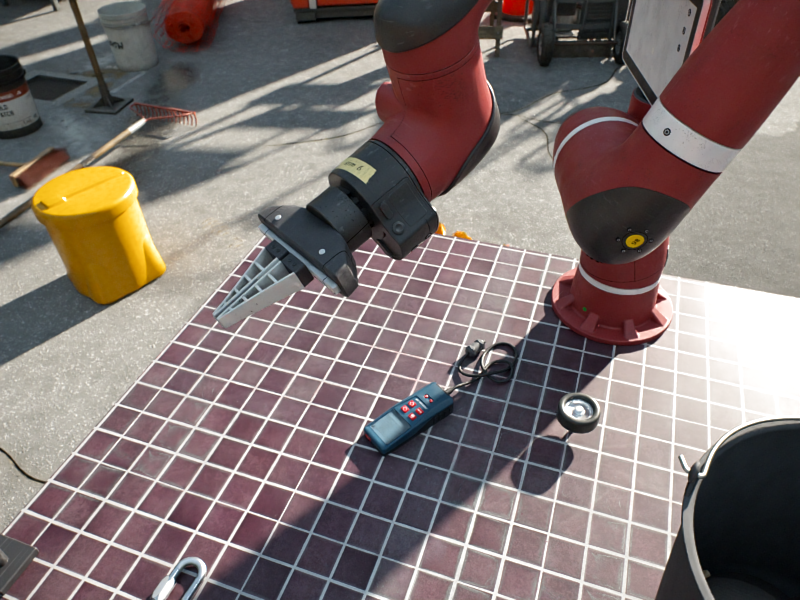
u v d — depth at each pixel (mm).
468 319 1110
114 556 798
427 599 746
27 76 4188
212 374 1029
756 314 1097
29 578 779
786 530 691
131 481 880
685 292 1147
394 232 570
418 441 917
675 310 1111
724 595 684
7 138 3484
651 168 690
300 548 798
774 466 634
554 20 3961
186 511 842
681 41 735
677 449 893
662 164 682
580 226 776
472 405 964
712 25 785
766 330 1067
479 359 1036
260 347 1072
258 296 549
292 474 881
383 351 1057
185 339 1093
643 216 718
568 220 808
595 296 1051
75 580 776
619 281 1010
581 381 994
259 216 605
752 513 684
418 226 576
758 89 616
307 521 826
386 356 1048
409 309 1134
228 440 928
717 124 641
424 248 1272
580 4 4166
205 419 959
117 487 873
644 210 713
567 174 822
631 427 924
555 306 1113
